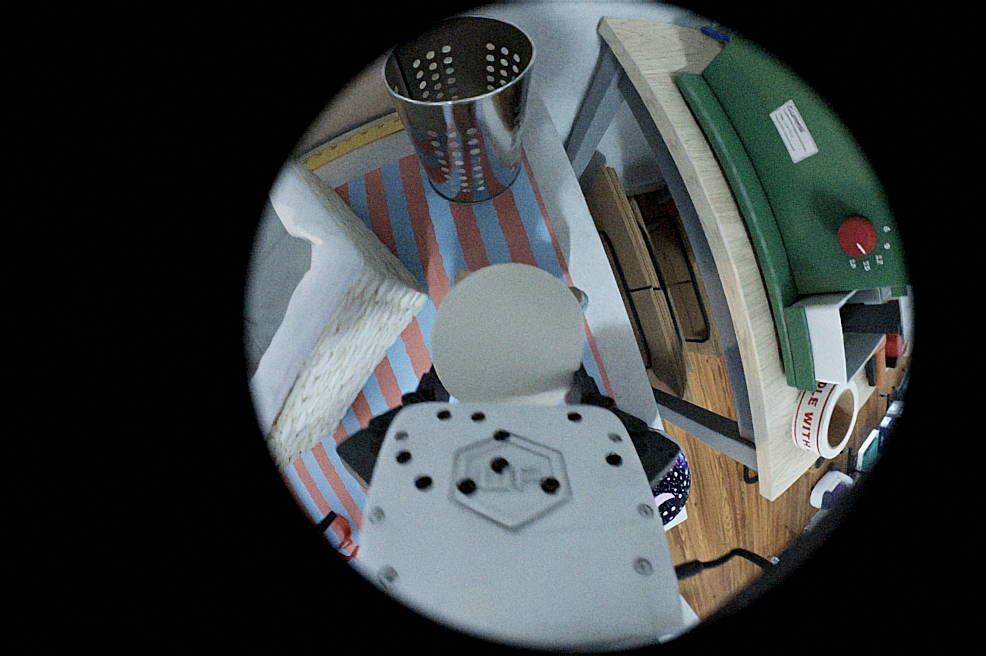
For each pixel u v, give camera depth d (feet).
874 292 0.752
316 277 0.337
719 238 0.878
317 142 0.877
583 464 0.305
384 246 0.879
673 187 1.136
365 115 0.914
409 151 0.975
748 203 0.801
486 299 0.495
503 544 0.197
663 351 2.173
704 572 4.351
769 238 0.814
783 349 0.869
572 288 0.633
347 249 0.374
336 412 0.792
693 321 2.983
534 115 1.101
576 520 0.233
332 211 0.519
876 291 0.742
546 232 1.110
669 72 0.830
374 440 0.349
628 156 2.589
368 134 0.906
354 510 0.896
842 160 0.499
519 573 0.174
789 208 0.745
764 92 0.603
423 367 1.004
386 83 0.425
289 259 0.809
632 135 2.153
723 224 0.858
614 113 1.385
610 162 2.630
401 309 0.814
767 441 0.929
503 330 0.514
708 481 4.244
